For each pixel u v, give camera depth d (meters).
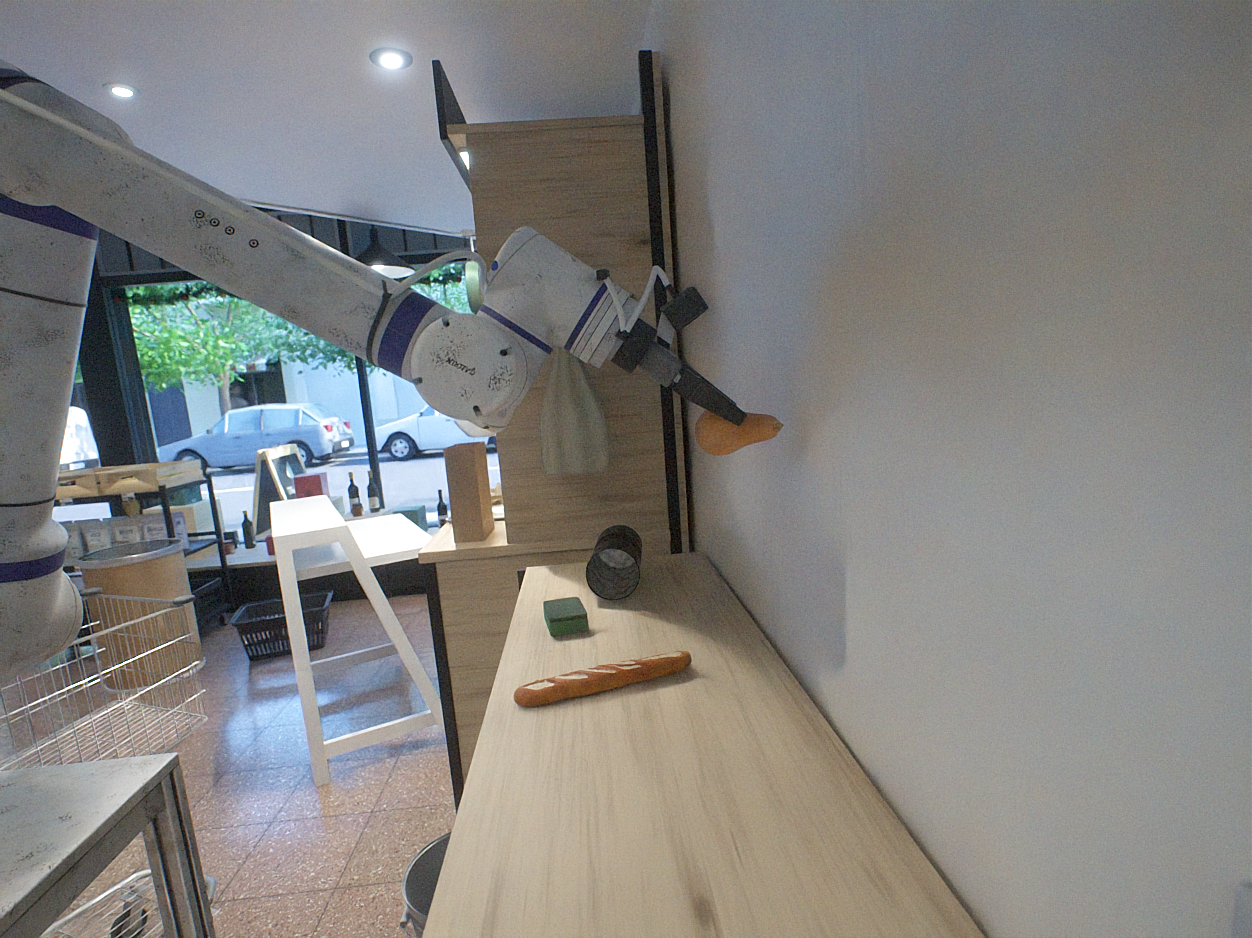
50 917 0.645
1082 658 0.351
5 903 0.607
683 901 0.499
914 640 0.540
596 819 0.601
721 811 0.599
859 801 0.598
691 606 1.141
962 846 0.489
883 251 0.536
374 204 3.172
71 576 4.662
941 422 0.471
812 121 0.661
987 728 0.445
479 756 0.719
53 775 0.824
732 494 1.186
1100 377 0.322
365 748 2.385
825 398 0.694
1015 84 0.364
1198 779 0.287
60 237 0.720
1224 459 0.263
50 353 0.747
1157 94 0.278
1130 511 0.311
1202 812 0.286
